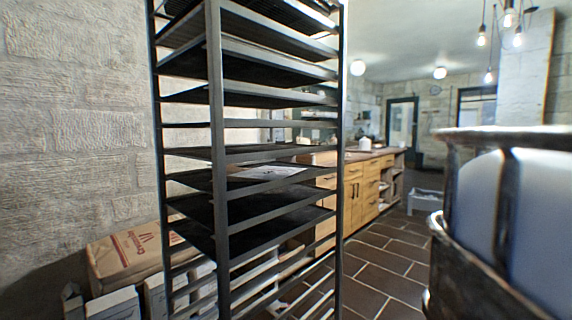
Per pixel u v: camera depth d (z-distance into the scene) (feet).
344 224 7.527
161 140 2.829
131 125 4.999
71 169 4.341
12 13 3.710
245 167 3.668
